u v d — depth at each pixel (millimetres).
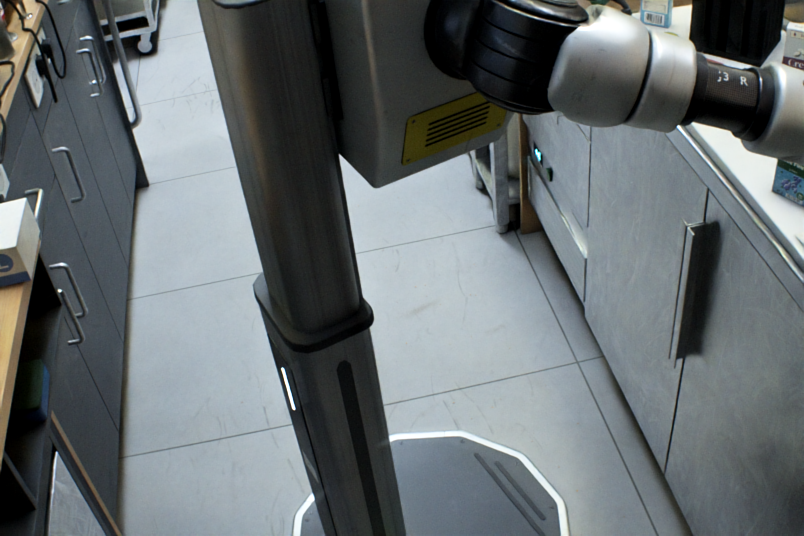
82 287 2010
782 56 1503
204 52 3833
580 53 752
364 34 817
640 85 766
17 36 1850
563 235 2248
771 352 1224
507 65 767
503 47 763
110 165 2560
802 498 1195
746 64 1490
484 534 1587
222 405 2244
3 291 1168
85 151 2285
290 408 1262
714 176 1296
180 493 2039
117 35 2741
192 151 3203
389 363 2303
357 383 1149
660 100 773
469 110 929
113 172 2584
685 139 1372
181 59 3806
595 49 752
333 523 1354
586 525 1871
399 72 848
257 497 2014
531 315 2386
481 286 2495
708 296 1412
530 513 1611
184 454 2130
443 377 2247
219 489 2040
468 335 2353
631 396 1917
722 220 1307
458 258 2597
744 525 1416
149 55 3878
